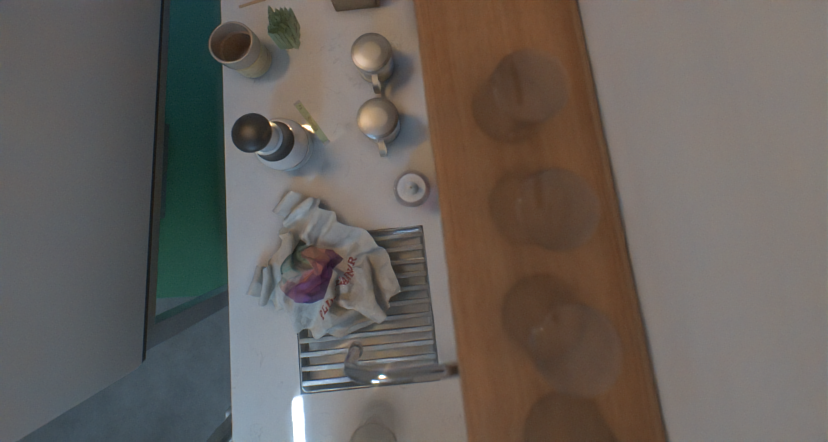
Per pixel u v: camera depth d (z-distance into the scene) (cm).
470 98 47.7
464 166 46.3
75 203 74.5
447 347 80.7
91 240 77.4
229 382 165.4
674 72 33.5
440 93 47.9
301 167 88.5
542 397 41.6
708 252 31.9
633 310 42.8
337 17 94.6
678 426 38.9
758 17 25.0
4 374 60.1
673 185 35.3
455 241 44.8
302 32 94.2
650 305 41.4
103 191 81.2
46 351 66.9
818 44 21.6
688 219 33.9
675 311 37.2
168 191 157.3
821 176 22.2
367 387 80.2
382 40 82.7
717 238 30.7
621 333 42.5
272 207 87.1
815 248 23.1
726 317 30.8
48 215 68.9
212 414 163.4
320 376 83.6
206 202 155.9
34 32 68.7
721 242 30.4
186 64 166.6
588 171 45.6
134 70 92.7
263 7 95.8
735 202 28.6
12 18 65.0
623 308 42.9
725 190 29.4
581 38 48.5
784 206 24.7
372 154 88.4
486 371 42.3
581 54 48.2
